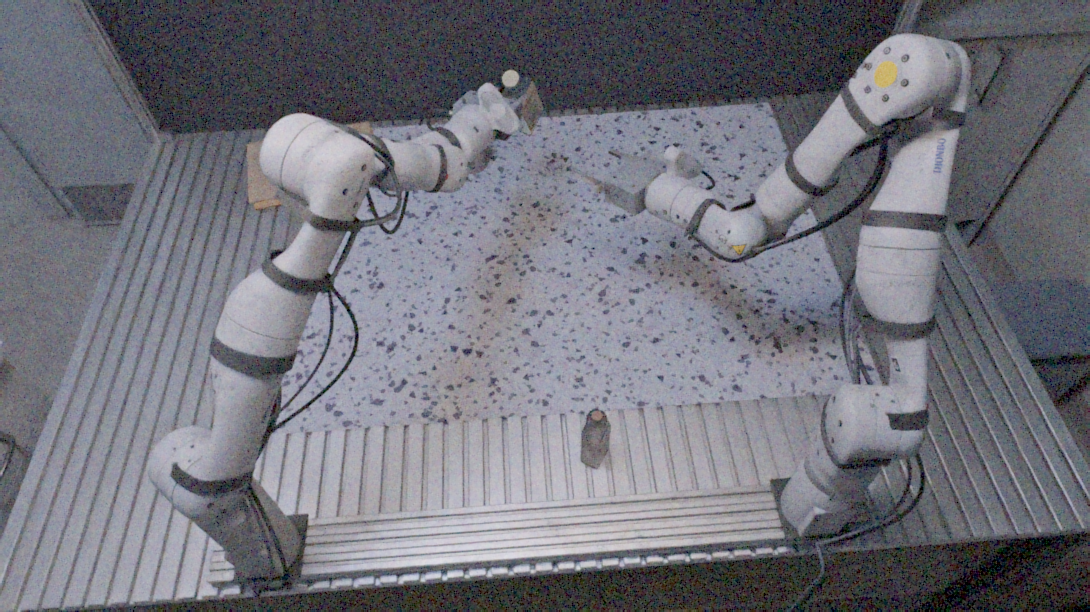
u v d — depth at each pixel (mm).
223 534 971
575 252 1542
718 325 1420
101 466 1276
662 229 1575
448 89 1758
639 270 1508
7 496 1472
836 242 1540
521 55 1697
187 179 1711
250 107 1761
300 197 794
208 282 1521
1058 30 1782
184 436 898
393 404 1334
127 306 1488
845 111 875
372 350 1406
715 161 1698
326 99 1757
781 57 1749
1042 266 2199
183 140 1795
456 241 1570
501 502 1217
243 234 1600
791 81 1806
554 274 1508
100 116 2299
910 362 885
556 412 1315
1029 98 1995
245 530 987
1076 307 1915
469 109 1203
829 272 1491
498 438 1288
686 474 1238
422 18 1606
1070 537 1229
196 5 1548
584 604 1618
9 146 2437
